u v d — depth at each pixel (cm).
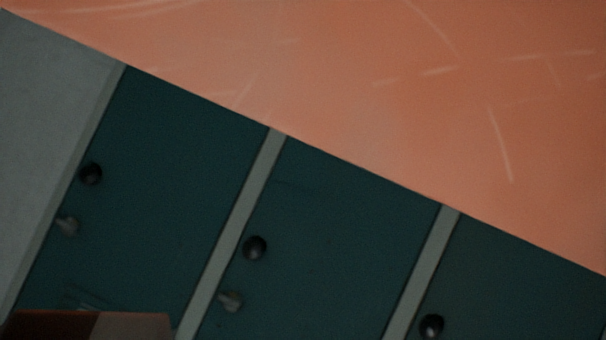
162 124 252.6
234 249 245.2
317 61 35.0
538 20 34.2
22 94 310.6
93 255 250.4
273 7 35.2
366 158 34.8
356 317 237.9
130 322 7.1
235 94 35.4
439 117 34.5
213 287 244.4
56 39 311.6
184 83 35.5
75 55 309.8
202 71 35.5
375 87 34.8
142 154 252.3
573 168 33.9
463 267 235.8
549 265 232.7
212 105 251.3
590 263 33.7
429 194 34.5
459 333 233.6
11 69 312.5
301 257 242.1
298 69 35.1
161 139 252.1
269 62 35.2
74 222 252.0
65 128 306.7
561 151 34.0
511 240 234.9
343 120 34.9
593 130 33.8
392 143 34.7
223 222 246.4
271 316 241.1
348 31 34.9
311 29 35.1
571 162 33.9
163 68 35.6
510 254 234.5
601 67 33.9
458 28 34.5
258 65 35.3
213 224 246.7
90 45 35.9
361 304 238.2
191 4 35.5
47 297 250.6
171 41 35.6
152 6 35.7
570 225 33.9
